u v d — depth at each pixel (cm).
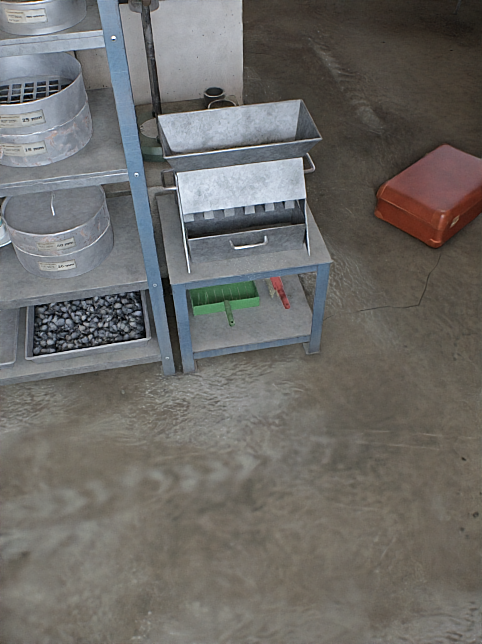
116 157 157.0
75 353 205.3
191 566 172.2
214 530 179.0
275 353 223.2
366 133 321.6
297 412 205.9
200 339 214.8
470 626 160.1
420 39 395.7
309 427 201.8
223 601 165.7
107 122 168.7
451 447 195.7
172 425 203.5
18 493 188.3
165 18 241.7
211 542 176.7
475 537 175.9
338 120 330.9
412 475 189.4
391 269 251.6
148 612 164.2
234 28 249.4
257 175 180.1
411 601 164.6
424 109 336.7
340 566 171.3
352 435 199.4
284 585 168.1
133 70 254.5
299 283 232.5
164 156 165.1
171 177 221.2
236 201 180.7
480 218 272.5
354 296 241.7
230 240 184.9
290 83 359.9
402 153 308.3
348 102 343.6
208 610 164.2
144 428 203.0
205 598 166.3
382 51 385.3
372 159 305.3
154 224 229.9
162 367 219.5
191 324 219.6
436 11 424.8
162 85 261.5
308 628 160.7
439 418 203.1
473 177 263.9
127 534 178.8
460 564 170.9
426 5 432.2
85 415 206.9
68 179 152.6
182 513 182.8
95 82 255.3
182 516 182.1
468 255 256.3
